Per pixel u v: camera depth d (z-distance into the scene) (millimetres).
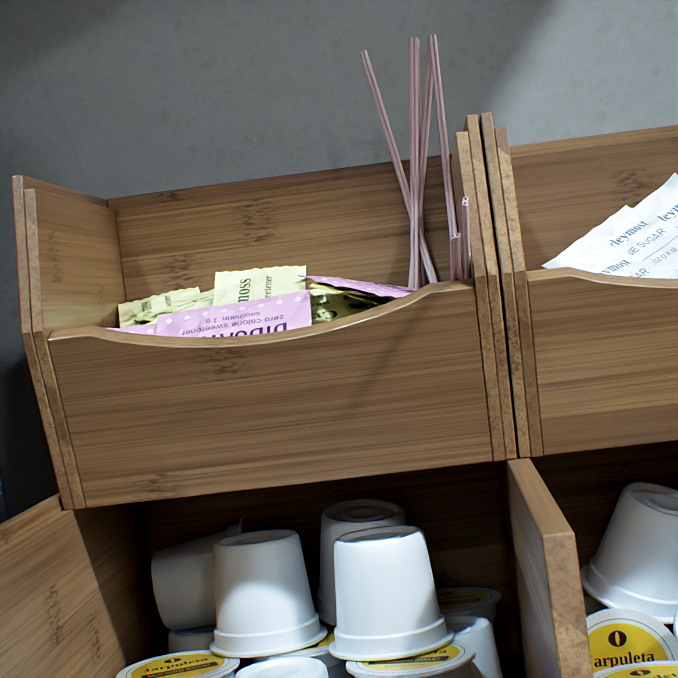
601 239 593
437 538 642
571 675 351
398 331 499
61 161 707
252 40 702
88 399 511
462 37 699
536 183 628
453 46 700
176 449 518
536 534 378
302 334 501
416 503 642
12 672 437
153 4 703
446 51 700
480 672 548
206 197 638
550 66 698
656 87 697
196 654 570
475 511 640
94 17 704
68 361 505
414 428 513
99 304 589
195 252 639
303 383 507
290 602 560
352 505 611
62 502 528
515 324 497
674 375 503
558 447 515
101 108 705
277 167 704
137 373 507
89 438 517
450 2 699
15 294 709
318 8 701
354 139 702
